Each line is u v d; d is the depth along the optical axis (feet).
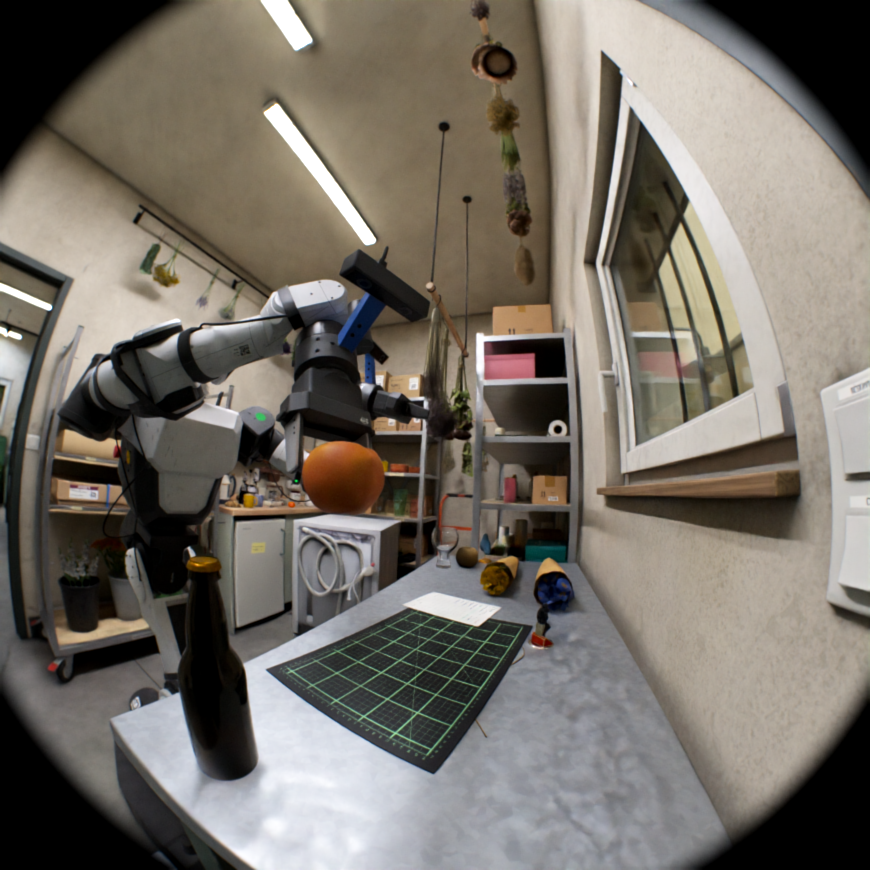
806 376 0.454
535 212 5.755
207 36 1.627
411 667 1.391
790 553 0.482
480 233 6.617
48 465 2.382
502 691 1.189
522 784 0.616
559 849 0.349
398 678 1.276
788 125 0.247
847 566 0.268
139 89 1.941
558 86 2.218
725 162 0.541
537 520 8.580
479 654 1.556
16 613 1.955
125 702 2.215
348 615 2.022
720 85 0.377
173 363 1.035
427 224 6.421
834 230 0.262
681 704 0.802
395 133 4.062
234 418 2.139
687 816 0.319
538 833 0.415
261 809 0.420
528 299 9.212
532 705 1.060
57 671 1.766
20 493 2.525
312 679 1.162
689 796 0.385
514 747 0.803
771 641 0.463
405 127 3.942
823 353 0.386
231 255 6.996
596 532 3.079
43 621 2.209
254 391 8.570
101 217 3.428
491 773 0.679
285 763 0.629
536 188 5.099
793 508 0.497
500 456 6.521
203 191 4.670
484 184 5.170
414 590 2.743
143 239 4.550
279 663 1.248
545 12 1.485
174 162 3.705
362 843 0.386
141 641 3.787
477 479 4.612
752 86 0.273
